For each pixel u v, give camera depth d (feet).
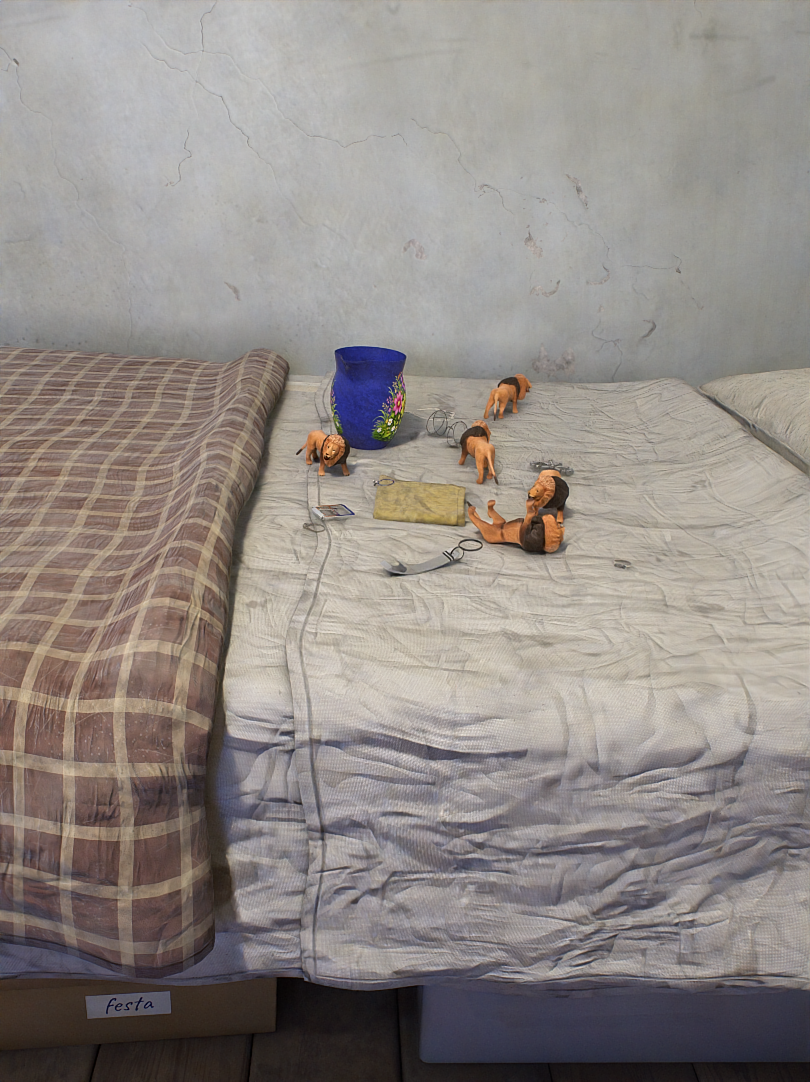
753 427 4.220
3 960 2.605
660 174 5.240
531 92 5.028
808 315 5.628
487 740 2.405
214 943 2.614
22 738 2.215
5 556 2.848
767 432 4.078
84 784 2.199
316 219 5.237
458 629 2.691
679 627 2.788
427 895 2.591
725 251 5.436
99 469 3.550
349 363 3.781
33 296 5.324
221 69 4.901
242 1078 3.386
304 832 2.546
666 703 2.461
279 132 5.041
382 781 2.454
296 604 2.766
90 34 4.797
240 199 5.171
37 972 2.635
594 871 2.572
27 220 5.153
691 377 5.746
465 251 5.354
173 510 3.084
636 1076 3.504
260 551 3.085
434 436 4.310
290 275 5.357
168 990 3.396
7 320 5.371
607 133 5.137
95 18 4.769
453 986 2.695
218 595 2.598
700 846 2.558
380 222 5.264
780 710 2.474
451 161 5.151
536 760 2.428
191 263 5.299
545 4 4.858
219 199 5.165
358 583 2.906
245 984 3.433
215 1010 3.469
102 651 2.366
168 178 5.104
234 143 5.051
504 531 3.213
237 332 5.476
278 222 5.232
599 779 2.451
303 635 2.600
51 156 5.026
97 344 5.456
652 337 5.625
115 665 2.308
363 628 2.660
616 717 2.433
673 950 2.644
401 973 2.642
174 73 4.895
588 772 2.443
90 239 5.212
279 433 4.207
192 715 2.270
